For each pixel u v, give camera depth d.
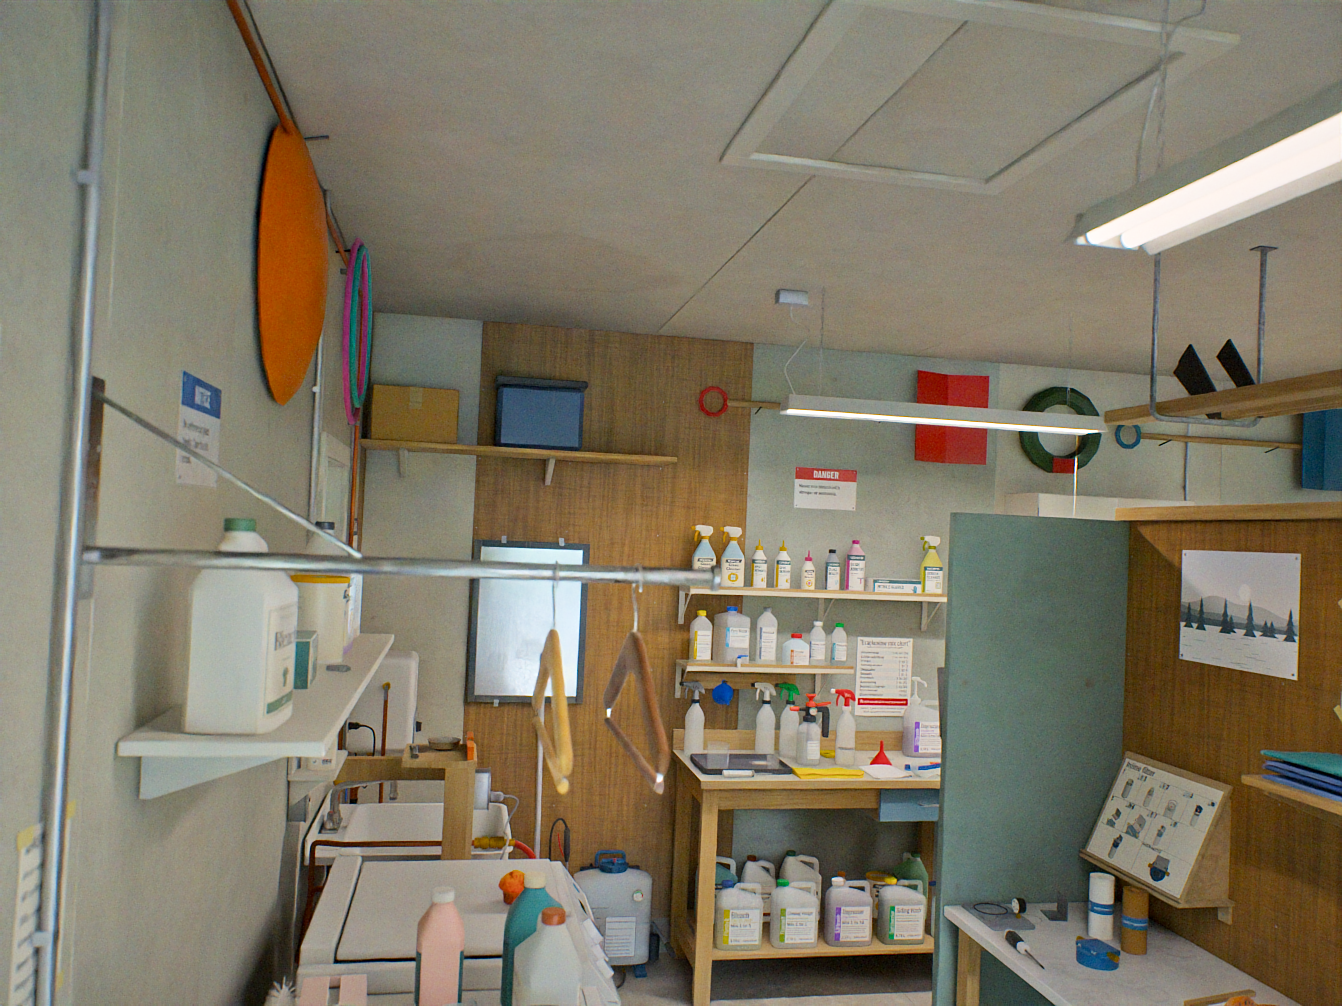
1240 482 5.389
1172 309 3.883
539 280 3.868
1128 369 5.169
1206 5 1.743
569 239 3.308
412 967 2.188
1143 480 5.282
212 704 1.416
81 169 1.151
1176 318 4.025
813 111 2.243
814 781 4.292
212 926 1.995
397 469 4.580
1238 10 1.755
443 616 4.607
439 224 3.206
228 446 1.930
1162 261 3.260
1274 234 2.943
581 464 4.736
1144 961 2.788
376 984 2.171
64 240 1.112
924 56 1.969
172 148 1.484
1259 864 2.722
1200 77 2.005
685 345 4.837
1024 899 3.233
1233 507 2.841
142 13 1.326
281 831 2.765
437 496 4.611
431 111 2.334
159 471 1.498
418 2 1.850
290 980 3.066
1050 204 2.773
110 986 1.392
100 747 1.305
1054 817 3.257
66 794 1.133
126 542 1.367
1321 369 4.942
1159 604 3.161
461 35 1.967
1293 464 5.452
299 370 2.313
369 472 4.557
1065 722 3.269
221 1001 2.111
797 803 4.323
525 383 4.381
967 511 5.095
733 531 4.719
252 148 2.008
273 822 2.631
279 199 2.075
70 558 1.129
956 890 3.190
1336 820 2.436
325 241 2.387
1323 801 2.231
